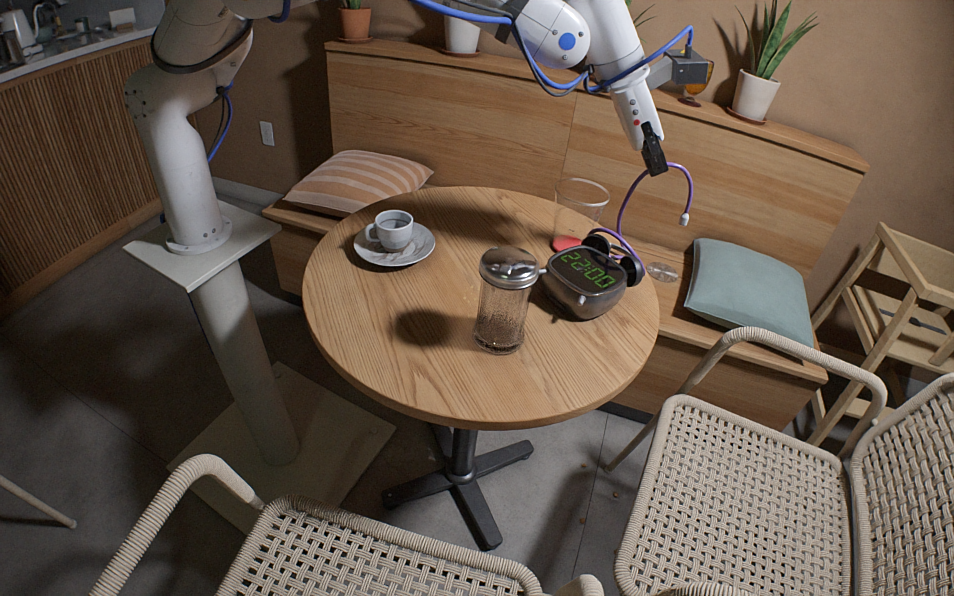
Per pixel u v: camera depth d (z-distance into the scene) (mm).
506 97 1373
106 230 1853
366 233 739
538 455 1313
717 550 702
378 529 684
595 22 519
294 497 707
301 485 1147
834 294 1368
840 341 1574
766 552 699
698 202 1349
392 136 1593
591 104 1295
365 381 560
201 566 941
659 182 1359
